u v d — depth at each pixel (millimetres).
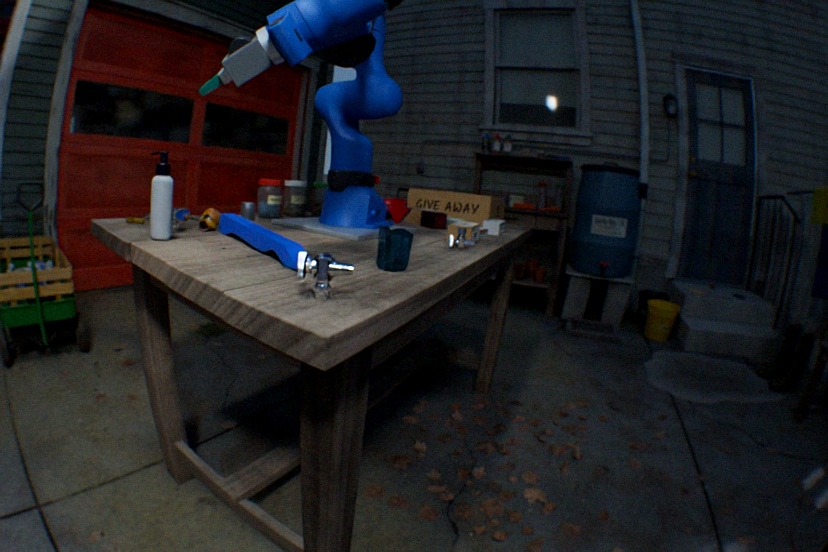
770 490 415
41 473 551
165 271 434
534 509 761
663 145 2493
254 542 621
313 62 3709
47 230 1672
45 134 1598
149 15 2099
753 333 1426
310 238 755
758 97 1813
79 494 558
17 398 794
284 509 767
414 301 425
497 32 3320
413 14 3805
